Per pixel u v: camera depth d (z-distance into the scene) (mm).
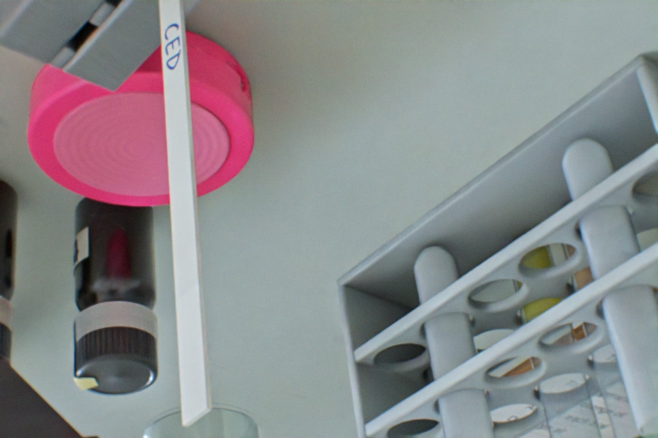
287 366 505
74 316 457
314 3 343
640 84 381
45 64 339
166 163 356
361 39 356
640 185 431
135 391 380
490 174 410
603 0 355
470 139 399
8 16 295
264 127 383
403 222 432
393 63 366
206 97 334
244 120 344
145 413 524
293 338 488
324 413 543
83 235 390
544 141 398
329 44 356
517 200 423
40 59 305
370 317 452
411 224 434
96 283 377
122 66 310
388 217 429
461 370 392
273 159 396
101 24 299
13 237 381
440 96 381
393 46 360
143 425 532
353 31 353
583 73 380
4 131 370
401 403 408
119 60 309
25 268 428
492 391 402
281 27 349
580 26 363
